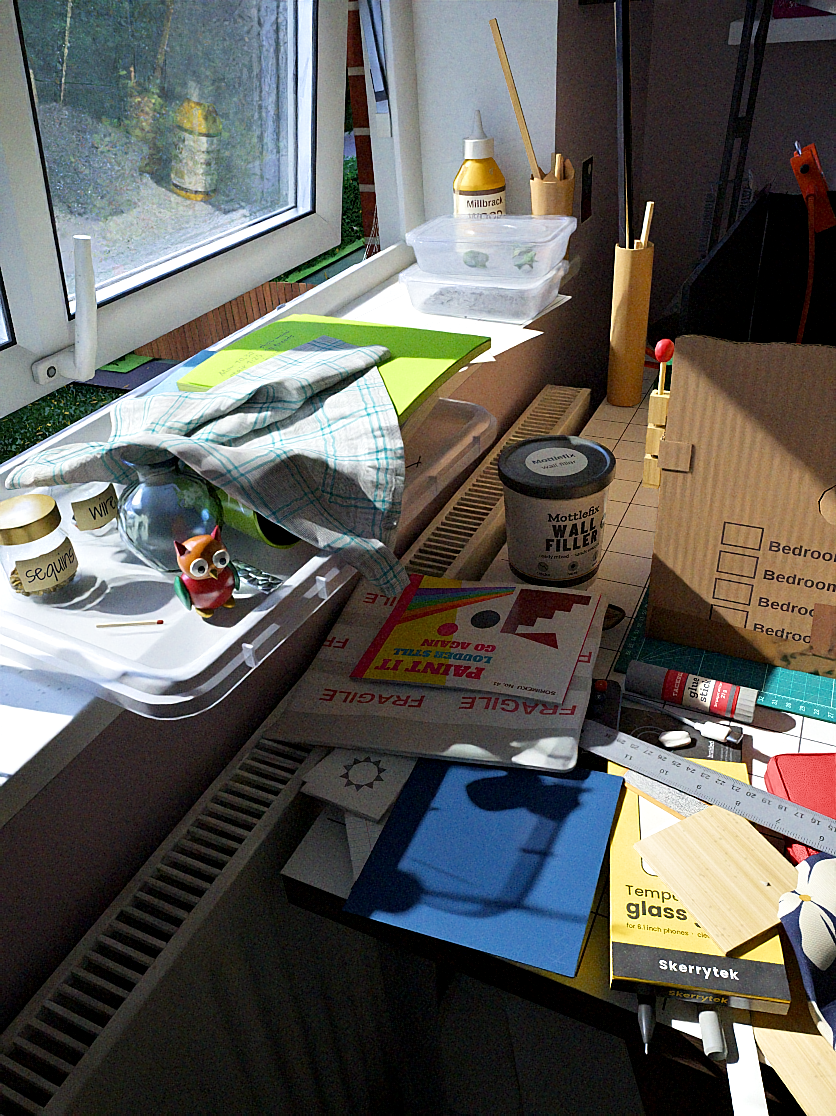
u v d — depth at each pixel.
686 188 1.564
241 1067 0.615
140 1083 0.504
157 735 0.599
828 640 0.665
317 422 0.645
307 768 0.629
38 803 0.509
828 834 0.525
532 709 0.637
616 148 1.394
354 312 1.064
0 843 0.488
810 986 0.460
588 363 1.491
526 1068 0.897
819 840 0.522
